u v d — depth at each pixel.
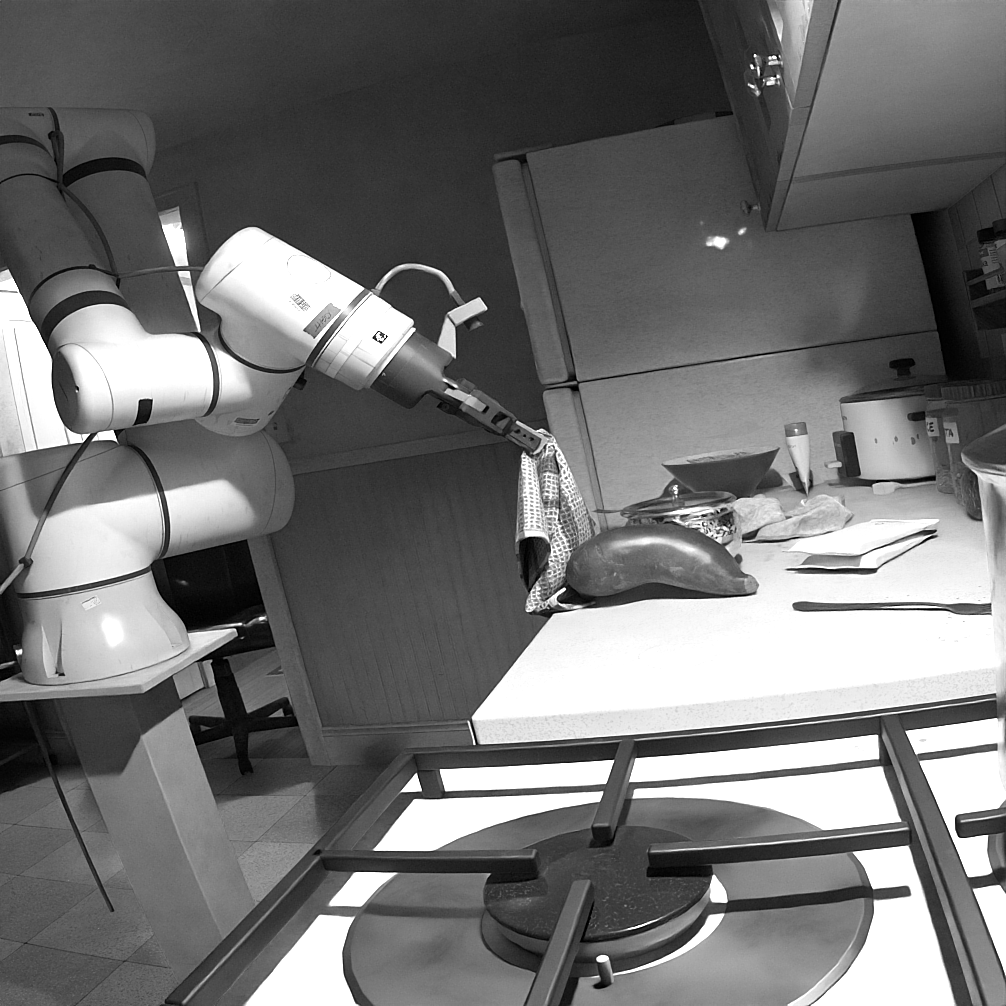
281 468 1.049
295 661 2.666
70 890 1.944
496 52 2.236
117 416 0.779
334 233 2.431
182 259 4.036
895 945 0.278
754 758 0.480
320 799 2.427
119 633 0.888
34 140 0.980
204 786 1.009
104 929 1.735
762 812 0.407
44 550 0.866
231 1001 0.305
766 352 1.482
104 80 1.916
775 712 0.519
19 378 3.090
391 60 2.182
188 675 3.785
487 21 2.018
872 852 0.349
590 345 1.550
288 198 2.446
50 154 1.030
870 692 0.503
